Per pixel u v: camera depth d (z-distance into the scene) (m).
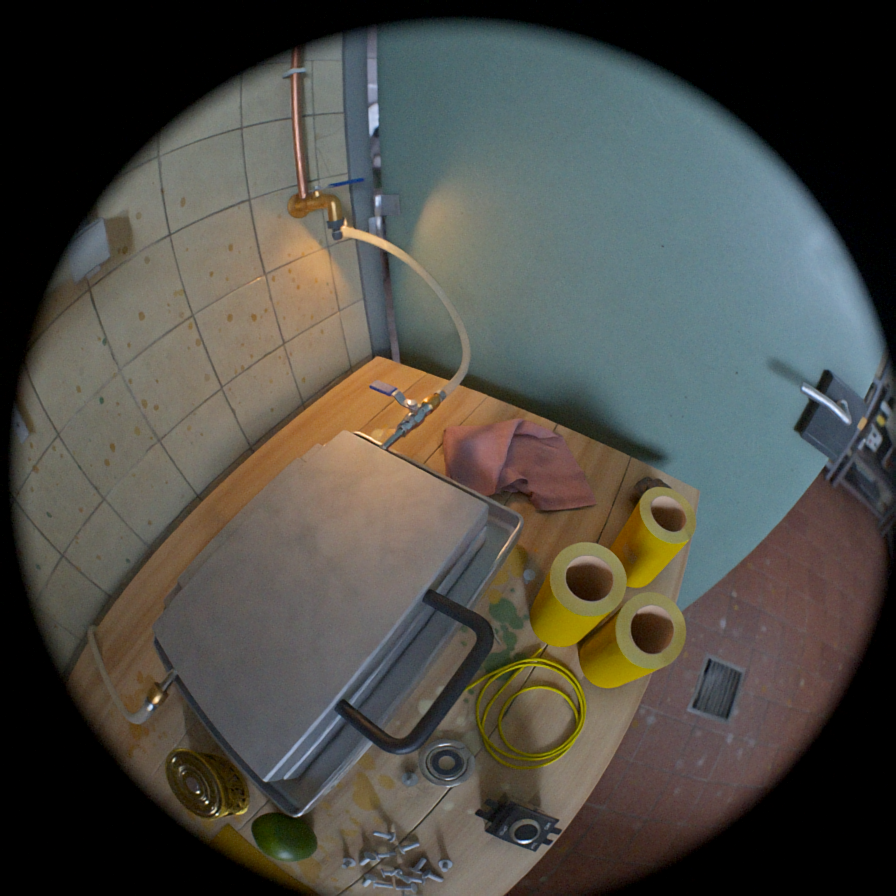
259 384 0.613
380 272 0.733
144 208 0.238
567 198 0.431
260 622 0.300
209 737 0.272
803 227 0.206
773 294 0.321
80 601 0.328
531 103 0.323
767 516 0.545
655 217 0.373
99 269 0.204
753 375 0.426
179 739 0.255
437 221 0.584
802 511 1.381
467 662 0.276
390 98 0.397
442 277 0.675
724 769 0.650
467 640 0.389
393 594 0.327
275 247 0.494
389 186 0.568
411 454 0.583
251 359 0.572
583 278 0.518
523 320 0.644
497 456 0.544
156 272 0.325
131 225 0.236
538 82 0.283
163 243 0.308
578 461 0.568
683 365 0.507
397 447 0.594
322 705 0.252
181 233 0.325
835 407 0.279
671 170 0.300
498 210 0.509
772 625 1.009
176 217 0.300
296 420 0.649
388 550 0.358
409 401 0.504
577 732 0.301
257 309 0.532
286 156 0.388
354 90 0.364
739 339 0.409
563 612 0.305
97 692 0.246
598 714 0.317
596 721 0.311
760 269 0.312
